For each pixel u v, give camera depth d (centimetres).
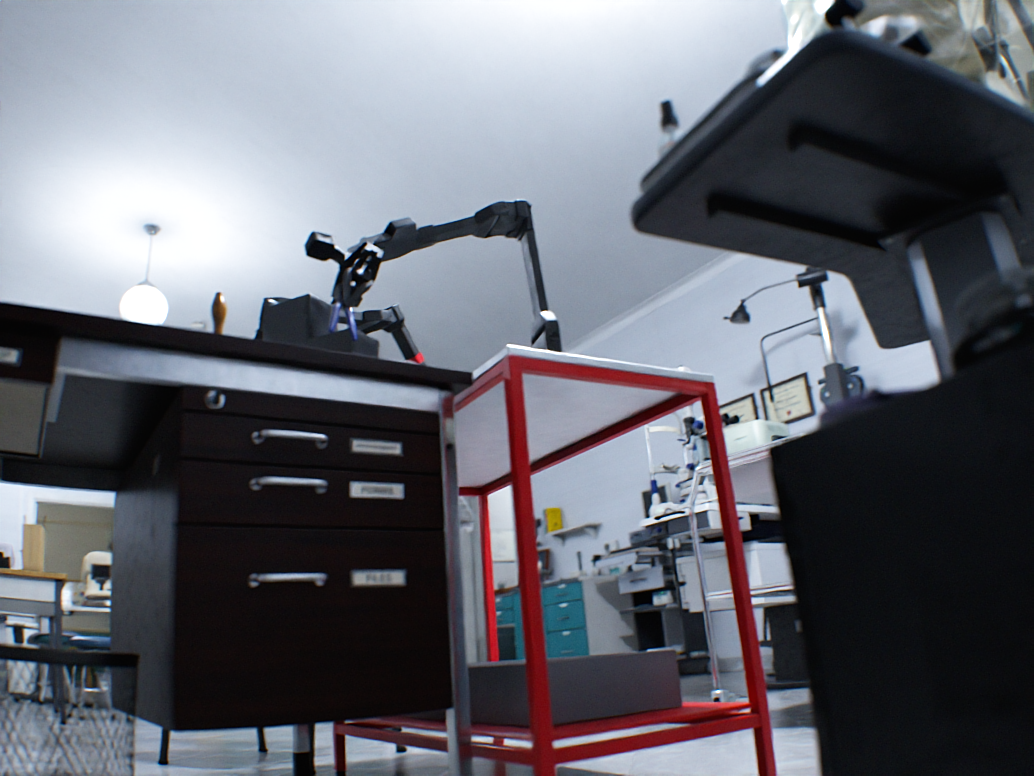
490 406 152.0
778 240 104.2
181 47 344.2
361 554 116.3
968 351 62.4
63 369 100.3
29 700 528.5
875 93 75.7
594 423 169.9
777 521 355.9
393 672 113.4
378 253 142.1
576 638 607.4
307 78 376.3
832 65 71.5
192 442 107.3
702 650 545.0
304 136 418.5
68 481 162.7
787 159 86.2
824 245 106.6
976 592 56.7
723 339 590.8
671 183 89.9
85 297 566.2
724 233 101.2
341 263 146.3
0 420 111.7
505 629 917.2
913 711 60.5
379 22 346.4
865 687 65.4
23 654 86.8
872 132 82.2
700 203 93.7
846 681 67.4
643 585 566.7
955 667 57.4
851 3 79.2
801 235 99.4
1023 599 52.6
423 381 131.0
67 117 374.7
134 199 456.1
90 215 465.4
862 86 74.6
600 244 558.8
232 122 401.2
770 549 325.3
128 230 487.6
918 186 89.6
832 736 68.0
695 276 617.8
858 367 480.0
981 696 54.5
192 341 109.1
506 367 126.1
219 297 132.2
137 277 546.9
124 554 145.3
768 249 106.5
